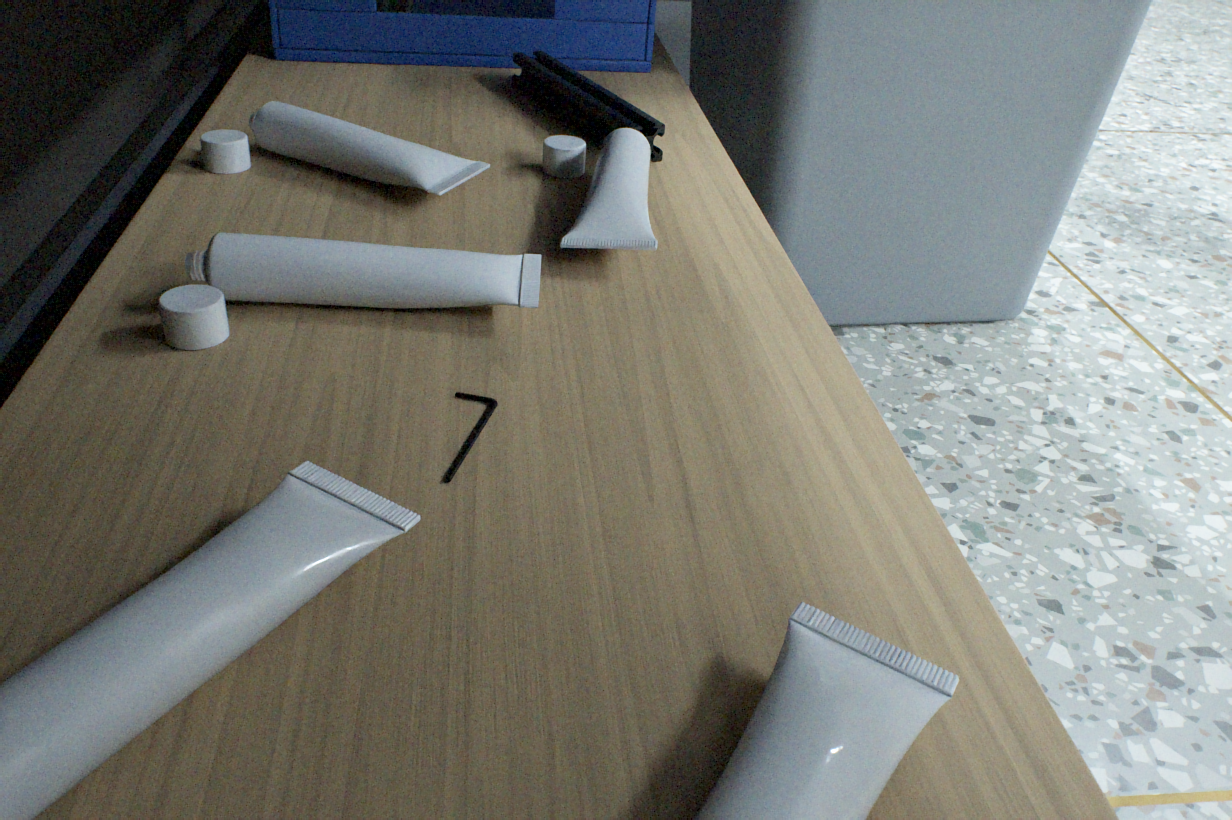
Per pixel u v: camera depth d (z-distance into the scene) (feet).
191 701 0.766
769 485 1.034
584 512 0.980
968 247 2.455
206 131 1.795
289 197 1.573
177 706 0.761
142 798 0.696
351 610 0.854
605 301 1.348
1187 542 1.909
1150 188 3.533
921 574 0.935
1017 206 2.410
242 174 1.639
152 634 0.720
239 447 1.033
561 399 1.144
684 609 0.879
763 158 2.288
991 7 2.117
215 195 1.562
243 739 0.740
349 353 1.198
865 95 2.184
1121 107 4.367
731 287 1.406
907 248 2.427
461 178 1.562
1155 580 1.813
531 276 1.294
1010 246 2.474
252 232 1.460
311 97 1.990
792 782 0.649
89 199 1.884
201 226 1.466
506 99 2.056
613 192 1.482
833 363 1.248
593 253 1.471
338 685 0.787
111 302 1.265
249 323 1.243
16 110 1.588
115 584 0.862
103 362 1.150
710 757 0.752
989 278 2.519
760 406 1.157
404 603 0.864
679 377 1.199
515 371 1.187
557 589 0.890
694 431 1.107
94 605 0.841
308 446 1.041
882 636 0.866
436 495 0.988
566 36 2.216
